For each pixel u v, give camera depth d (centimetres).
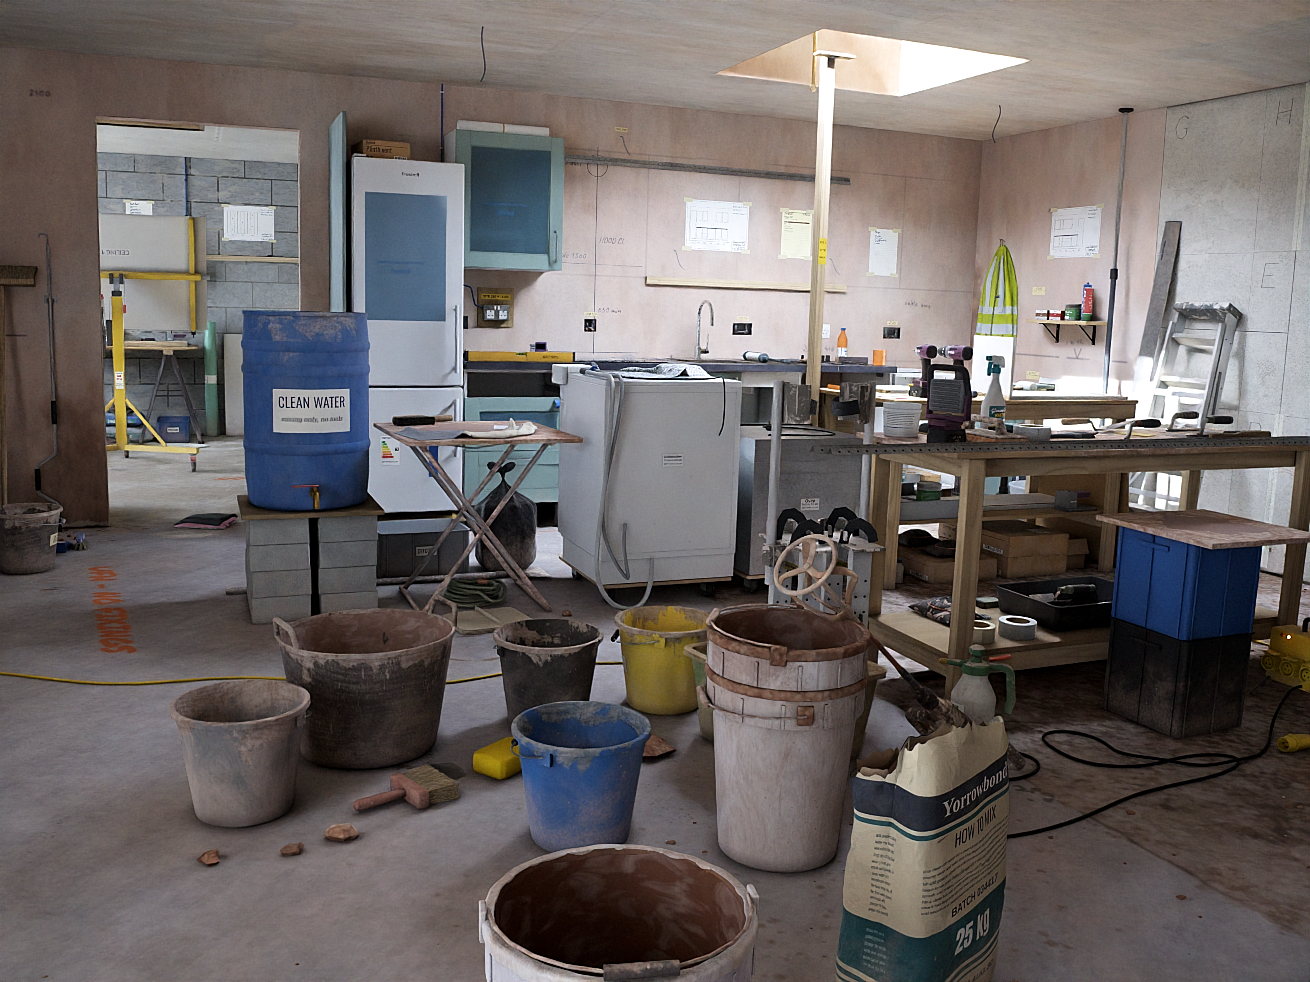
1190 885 244.2
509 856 250.7
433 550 477.5
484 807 275.0
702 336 701.7
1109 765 309.7
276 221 998.9
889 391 531.4
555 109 646.1
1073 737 332.3
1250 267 565.2
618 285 676.3
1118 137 644.4
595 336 675.7
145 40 523.8
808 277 723.0
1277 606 495.7
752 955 147.4
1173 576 330.3
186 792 276.5
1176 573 329.2
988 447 336.0
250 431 424.5
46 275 561.6
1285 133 542.7
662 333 691.4
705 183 687.2
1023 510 549.2
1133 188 635.6
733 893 154.5
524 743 247.7
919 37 483.3
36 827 254.2
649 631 334.2
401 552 492.0
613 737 270.8
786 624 268.3
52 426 573.1
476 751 296.0
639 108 664.6
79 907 221.3
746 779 244.4
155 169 955.4
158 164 955.9
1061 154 688.1
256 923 219.0
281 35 511.5
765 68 583.1
